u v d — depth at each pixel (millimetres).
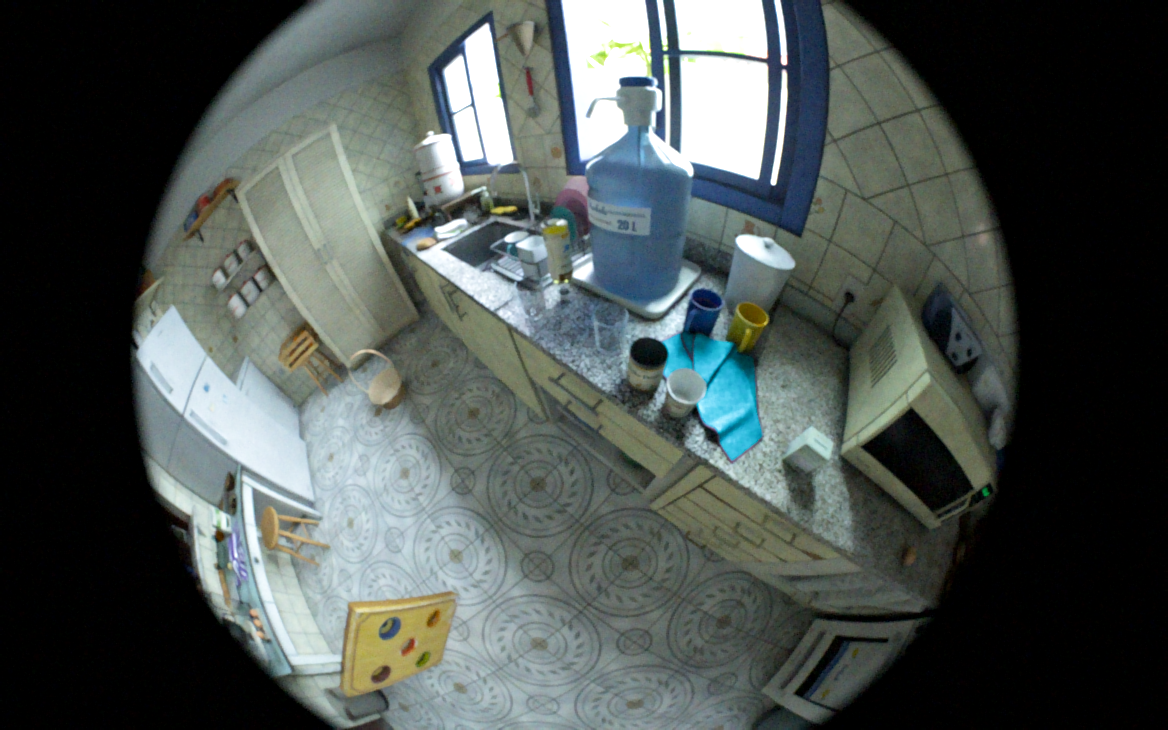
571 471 1245
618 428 668
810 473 336
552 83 624
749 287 543
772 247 504
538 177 1054
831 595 306
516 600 820
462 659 556
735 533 479
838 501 277
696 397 452
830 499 287
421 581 842
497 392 1598
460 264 948
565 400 841
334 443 1380
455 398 1592
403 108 1164
